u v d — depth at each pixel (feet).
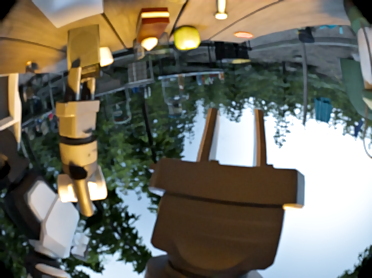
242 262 0.172
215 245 0.210
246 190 0.238
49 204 0.953
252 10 0.589
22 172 0.755
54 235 0.771
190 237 0.232
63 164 0.690
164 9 0.595
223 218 0.233
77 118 0.643
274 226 0.190
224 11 0.672
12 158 0.614
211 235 0.223
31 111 4.611
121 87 5.645
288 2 0.341
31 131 5.833
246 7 0.564
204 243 0.218
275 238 0.177
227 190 0.250
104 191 0.924
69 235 0.997
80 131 0.700
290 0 0.312
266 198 0.216
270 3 0.431
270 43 7.442
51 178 21.477
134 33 0.942
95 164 0.859
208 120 0.408
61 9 0.200
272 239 0.178
